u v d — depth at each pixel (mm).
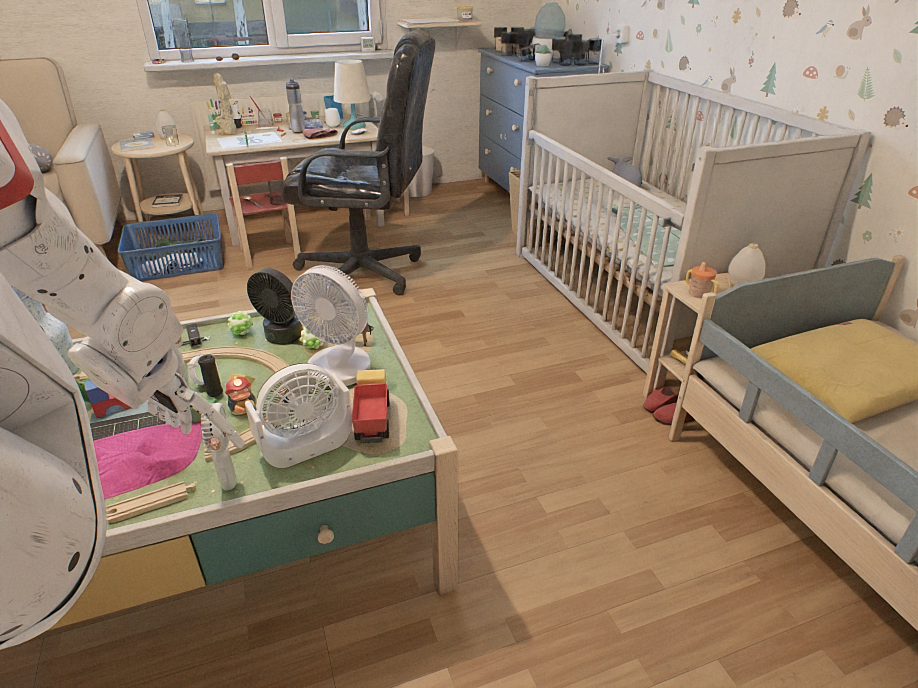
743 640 1474
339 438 1345
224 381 1564
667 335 2173
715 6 2563
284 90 3607
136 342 661
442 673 1406
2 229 489
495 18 3812
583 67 3260
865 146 2040
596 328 2659
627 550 1692
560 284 2875
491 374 2375
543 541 1716
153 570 1213
